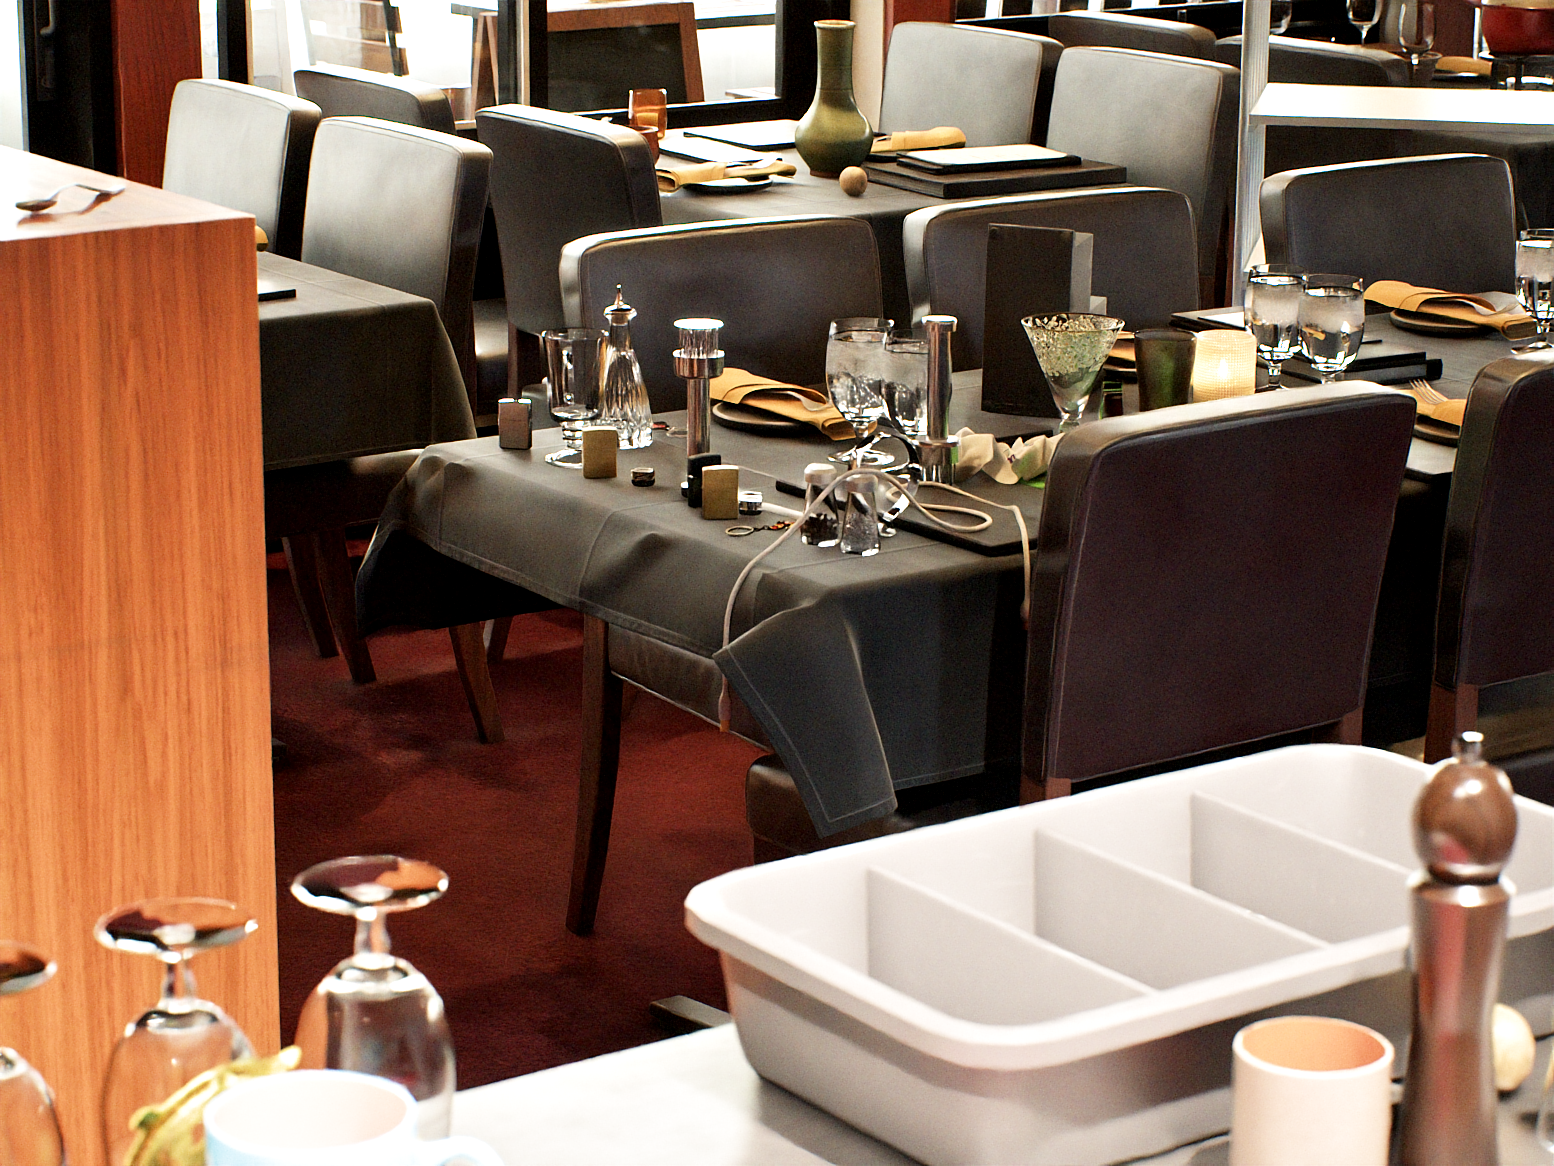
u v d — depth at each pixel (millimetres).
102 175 3072
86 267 2796
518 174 5911
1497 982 1904
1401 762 2311
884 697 3770
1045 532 3627
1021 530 3860
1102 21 7338
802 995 1996
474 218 5516
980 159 6354
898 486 3843
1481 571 3989
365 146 5702
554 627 6411
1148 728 3746
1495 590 4008
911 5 7452
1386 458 3813
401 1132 1677
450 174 5502
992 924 2048
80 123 6541
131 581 2874
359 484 5495
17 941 2881
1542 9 7215
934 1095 1913
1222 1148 1975
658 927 4940
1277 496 3732
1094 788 3969
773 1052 2038
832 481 3864
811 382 4834
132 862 2926
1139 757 3754
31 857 2873
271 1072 1760
